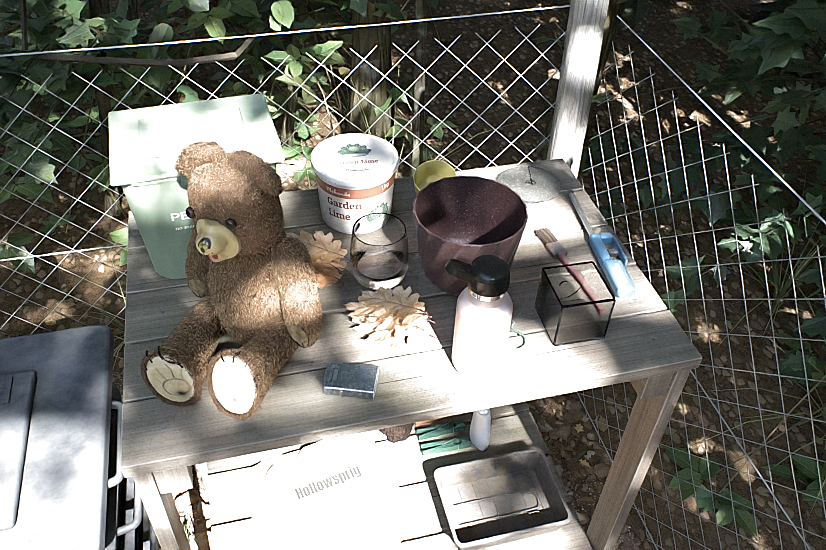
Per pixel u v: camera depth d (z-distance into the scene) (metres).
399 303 1.007
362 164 1.147
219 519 1.443
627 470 1.236
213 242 0.827
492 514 1.468
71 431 0.965
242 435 0.908
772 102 1.500
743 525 1.696
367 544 1.411
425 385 0.974
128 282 1.098
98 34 1.755
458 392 0.968
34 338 1.080
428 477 1.528
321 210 1.207
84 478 0.915
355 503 1.459
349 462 1.526
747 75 1.695
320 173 1.126
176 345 0.908
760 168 1.858
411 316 1.009
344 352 1.013
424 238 1.018
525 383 0.982
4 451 0.924
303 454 1.537
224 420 0.923
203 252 0.831
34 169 1.568
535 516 1.468
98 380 1.028
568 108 1.570
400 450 1.573
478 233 1.144
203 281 0.997
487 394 0.967
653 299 1.109
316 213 1.231
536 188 1.288
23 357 1.053
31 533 0.860
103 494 0.906
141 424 0.915
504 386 0.978
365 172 1.131
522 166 1.352
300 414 0.934
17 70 1.623
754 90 1.635
